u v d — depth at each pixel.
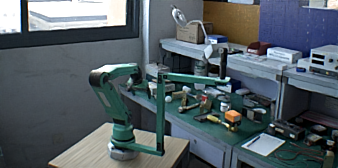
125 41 2.628
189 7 2.907
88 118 2.462
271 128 1.614
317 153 1.390
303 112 1.923
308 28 2.041
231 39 2.775
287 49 2.036
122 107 1.465
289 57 1.905
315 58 1.629
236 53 2.182
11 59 2.026
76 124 2.394
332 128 1.661
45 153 2.231
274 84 2.186
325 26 1.938
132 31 2.713
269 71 1.806
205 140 1.666
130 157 1.512
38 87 2.171
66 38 2.290
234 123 1.635
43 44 2.175
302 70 1.692
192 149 1.768
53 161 1.423
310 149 1.430
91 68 2.446
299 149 1.444
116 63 2.591
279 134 1.624
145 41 2.682
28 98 2.125
